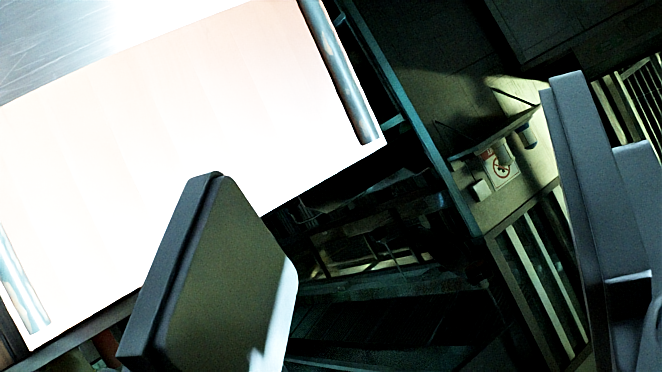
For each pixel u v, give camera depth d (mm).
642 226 66
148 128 481
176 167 491
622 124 3329
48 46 160
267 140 542
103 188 444
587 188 64
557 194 3055
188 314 83
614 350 57
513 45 2955
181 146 497
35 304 368
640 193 70
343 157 575
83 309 408
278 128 549
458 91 2884
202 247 91
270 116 546
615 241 57
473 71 2958
